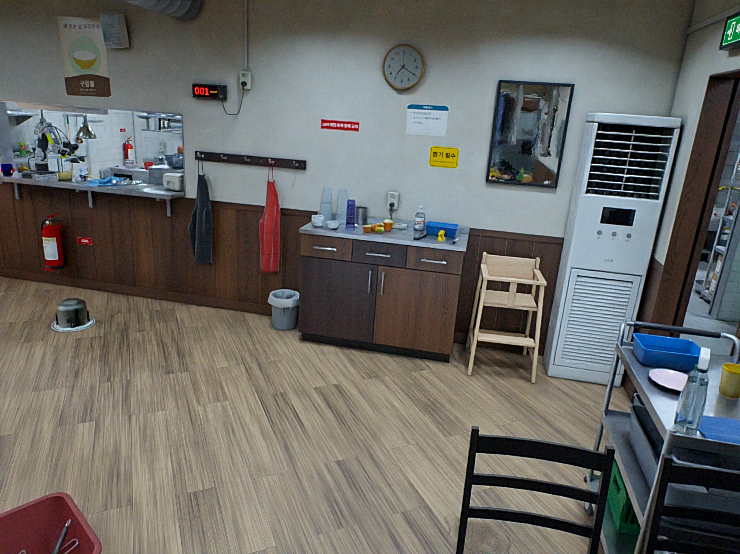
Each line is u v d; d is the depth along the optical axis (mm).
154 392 3260
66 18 4195
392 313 3835
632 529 2129
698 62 3109
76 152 8594
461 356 4034
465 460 2815
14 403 3049
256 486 2520
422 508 2452
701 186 3070
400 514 2406
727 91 2911
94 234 4711
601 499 1560
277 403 3231
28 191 4731
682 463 1572
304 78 3932
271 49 3924
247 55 3966
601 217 3423
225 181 4298
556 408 3390
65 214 4716
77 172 8669
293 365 3717
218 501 2409
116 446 2737
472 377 3720
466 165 3860
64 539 1926
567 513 2482
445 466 2756
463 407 3328
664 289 3274
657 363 2076
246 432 2927
